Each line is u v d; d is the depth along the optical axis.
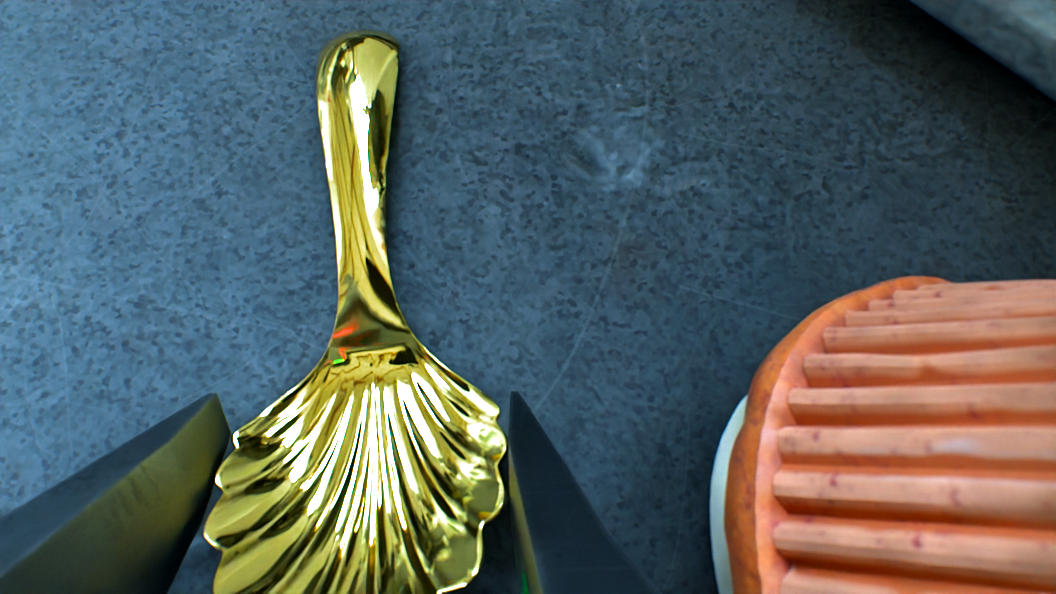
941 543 0.053
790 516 0.068
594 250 0.126
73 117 0.136
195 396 0.120
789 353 0.076
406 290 0.125
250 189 0.131
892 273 0.123
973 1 0.118
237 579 0.094
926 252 0.124
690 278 0.124
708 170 0.130
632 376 0.119
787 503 0.067
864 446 0.062
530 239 0.127
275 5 0.142
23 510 0.077
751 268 0.124
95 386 0.121
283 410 0.116
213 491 0.116
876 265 0.124
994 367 0.058
